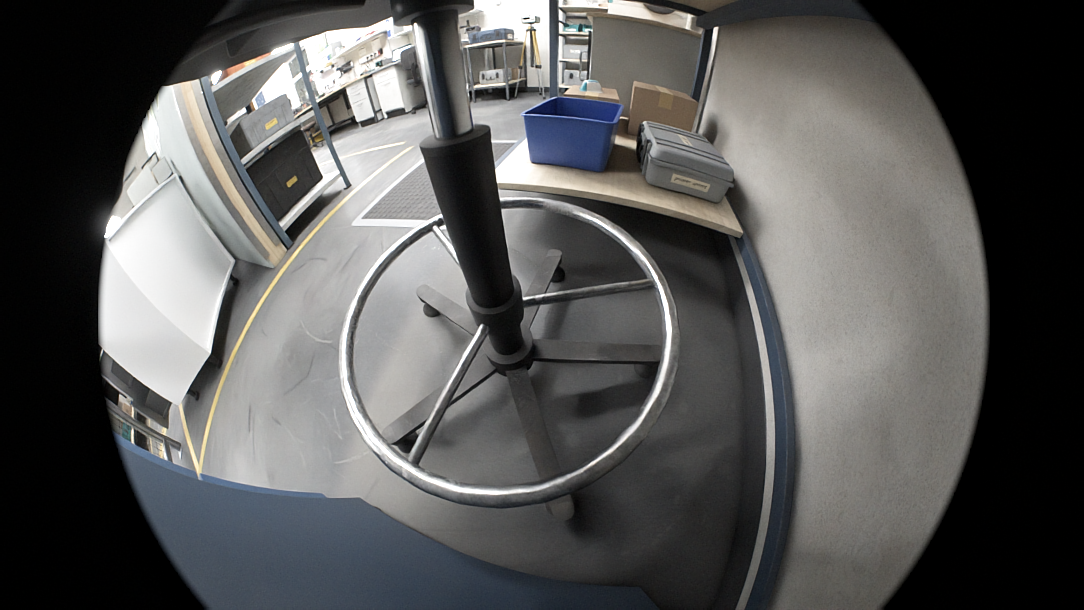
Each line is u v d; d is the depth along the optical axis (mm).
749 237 521
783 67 210
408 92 2056
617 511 354
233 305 641
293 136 650
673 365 242
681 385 477
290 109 513
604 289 312
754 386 420
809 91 172
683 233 744
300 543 107
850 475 114
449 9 60
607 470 194
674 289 614
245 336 545
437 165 136
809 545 116
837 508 108
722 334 539
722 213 491
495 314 270
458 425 444
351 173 1213
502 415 457
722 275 645
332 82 2018
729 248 627
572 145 517
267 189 637
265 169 577
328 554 123
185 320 271
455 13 64
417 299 608
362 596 93
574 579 284
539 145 541
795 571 106
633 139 739
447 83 98
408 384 487
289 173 734
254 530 67
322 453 383
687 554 287
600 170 556
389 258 347
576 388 484
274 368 486
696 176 465
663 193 519
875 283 138
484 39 1436
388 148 1394
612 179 545
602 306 587
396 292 623
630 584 268
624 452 199
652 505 353
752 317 482
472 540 326
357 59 1794
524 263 664
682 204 497
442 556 253
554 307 587
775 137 347
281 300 632
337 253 741
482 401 471
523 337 394
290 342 536
